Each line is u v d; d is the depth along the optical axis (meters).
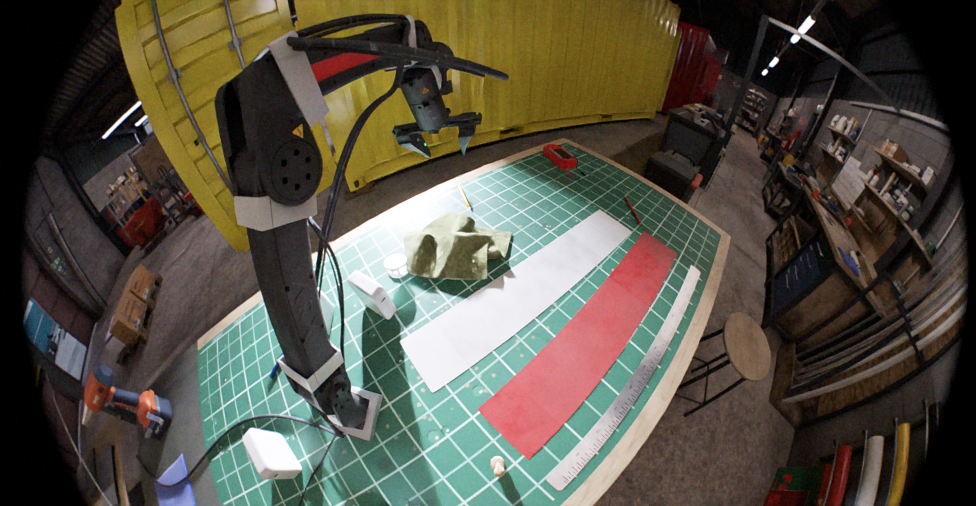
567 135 3.215
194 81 0.559
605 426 0.323
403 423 0.331
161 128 0.491
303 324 0.196
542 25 1.907
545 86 2.534
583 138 3.180
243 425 0.270
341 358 0.256
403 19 0.186
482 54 1.900
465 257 0.528
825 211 0.942
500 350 0.417
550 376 0.384
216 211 1.102
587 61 2.510
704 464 0.780
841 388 0.463
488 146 2.886
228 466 0.205
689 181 1.470
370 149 2.034
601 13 2.015
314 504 0.216
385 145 2.086
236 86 0.094
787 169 1.931
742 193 2.631
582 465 0.286
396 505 0.242
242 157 0.123
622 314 0.454
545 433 0.324
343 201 2.227
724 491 0.636
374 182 2.335
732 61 5.784
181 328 1.169
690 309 0.453
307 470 0.252
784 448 0.646
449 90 0.391
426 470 0.284
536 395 0.365
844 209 0.937
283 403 0.320
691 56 3.436
